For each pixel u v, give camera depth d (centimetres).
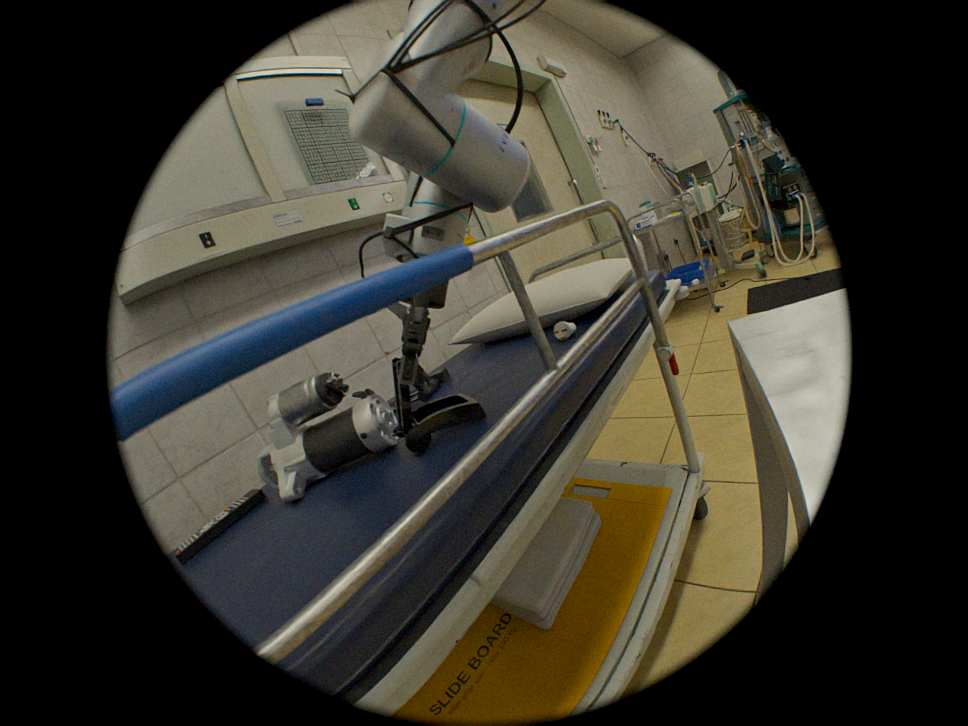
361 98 30.6
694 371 179.2
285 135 81.2
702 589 76.6
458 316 123.8
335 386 52.5
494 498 34.6
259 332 17.5
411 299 45.4
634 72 390.8
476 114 33.9
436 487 24.8
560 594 67.7
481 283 134.8
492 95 190.7
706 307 255.0
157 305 63.5
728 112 245.7
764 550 42.7
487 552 31.5
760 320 33.9
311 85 87.5
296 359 83.6
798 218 241.3
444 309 119.6
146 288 58.4
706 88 346.6
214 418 69.0
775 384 23.6
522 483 37.8
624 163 289.8
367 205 94.8
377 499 39.2
